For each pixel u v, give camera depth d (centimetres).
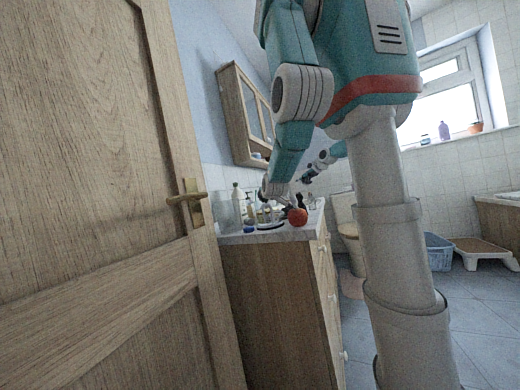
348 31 26.3
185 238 42.7
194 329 41.9
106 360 27.0
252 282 62.0
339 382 58.9
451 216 166.1
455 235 166.2
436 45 162.3
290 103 22.6
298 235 52.2
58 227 25.0
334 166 206.3
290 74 21.4
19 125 23.5
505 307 98.4
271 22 26.7
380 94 27.5
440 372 28.3
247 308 64.1
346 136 31.9
